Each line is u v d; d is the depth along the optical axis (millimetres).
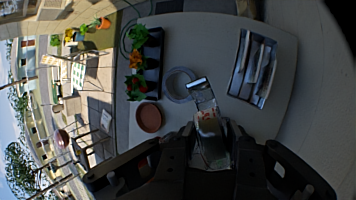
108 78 1735
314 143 82
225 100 304
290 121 188
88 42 1765
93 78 1980
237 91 271
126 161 71
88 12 1102
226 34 228
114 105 1848
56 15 819
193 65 322
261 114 249
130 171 73
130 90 360
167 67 373
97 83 1949
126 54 1387
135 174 76
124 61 1445
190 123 111
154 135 505
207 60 292
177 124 426
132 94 378
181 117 408
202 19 244
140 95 366
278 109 211
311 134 95
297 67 142
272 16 231
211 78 306
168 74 335
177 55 337
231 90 281
